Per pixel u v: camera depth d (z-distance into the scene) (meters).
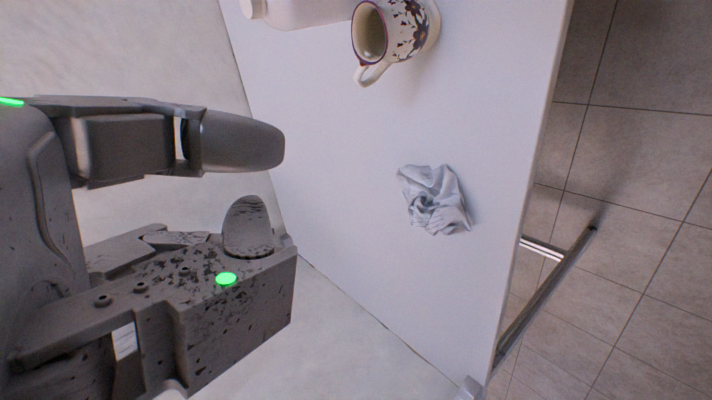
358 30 0.376
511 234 0.437
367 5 0.339
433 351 0.746
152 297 0.063
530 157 0.370
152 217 0.887
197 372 0.070
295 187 0.953
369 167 0.621
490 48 0.351
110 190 0.801
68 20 0.649
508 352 0.751
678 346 1.035
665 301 1.007
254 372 0.831
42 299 0.060
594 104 0.925
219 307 0.069
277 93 0.779
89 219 0.787
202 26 0.802
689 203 0.859
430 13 0.378
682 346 1.026
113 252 0.120
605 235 1.058
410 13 0.346
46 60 0.647
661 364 1.102
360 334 0.883
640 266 1.018
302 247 1.149
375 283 0.824
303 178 0.881
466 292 0.563
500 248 0.462
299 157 0.842
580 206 1.078
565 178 1.076
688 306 0.965
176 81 0.807
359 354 0.838
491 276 0.500
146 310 0.060
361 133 0.594
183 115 0.111
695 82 0.755
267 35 0.697
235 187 1.022
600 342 1.244
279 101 0.790
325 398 0.750
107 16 0.685
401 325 0.815
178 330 0.065
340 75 0.567
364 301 0.930
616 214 1.006
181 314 0.061
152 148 0.106
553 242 1.211
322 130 0.695
